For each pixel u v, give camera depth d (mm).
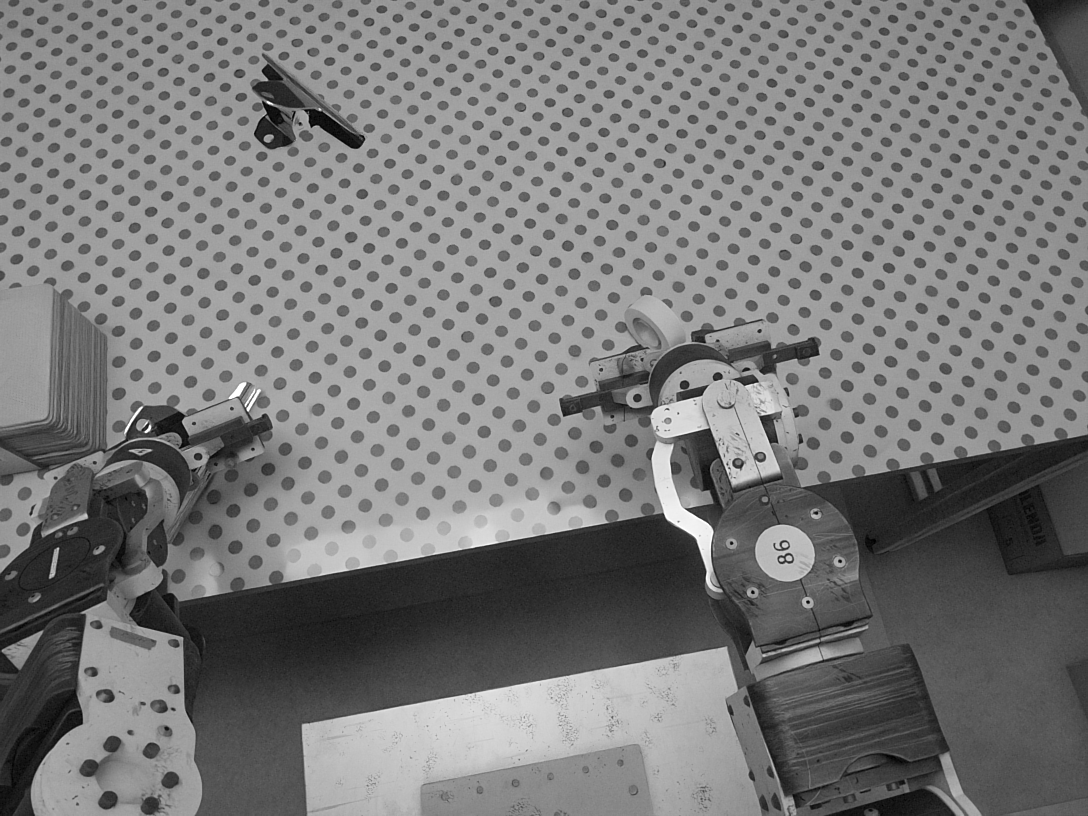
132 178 790
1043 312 749
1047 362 731
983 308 750
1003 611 1344
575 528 672
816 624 360
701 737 830
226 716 1272
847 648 375
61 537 422
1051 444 717
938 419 710
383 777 813
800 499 384
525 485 685
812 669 360
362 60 846
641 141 813
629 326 724
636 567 1362
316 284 751
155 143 805
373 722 832
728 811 806
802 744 349
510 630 1323
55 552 411
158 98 825
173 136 808
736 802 809
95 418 683
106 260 757
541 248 767
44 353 625
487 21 867
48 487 679
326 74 839
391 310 742
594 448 697
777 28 868
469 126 817
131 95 826
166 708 347
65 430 632
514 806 797
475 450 695
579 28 865
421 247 766
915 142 817
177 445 585
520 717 835
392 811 803
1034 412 714
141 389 712
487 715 835
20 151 800
